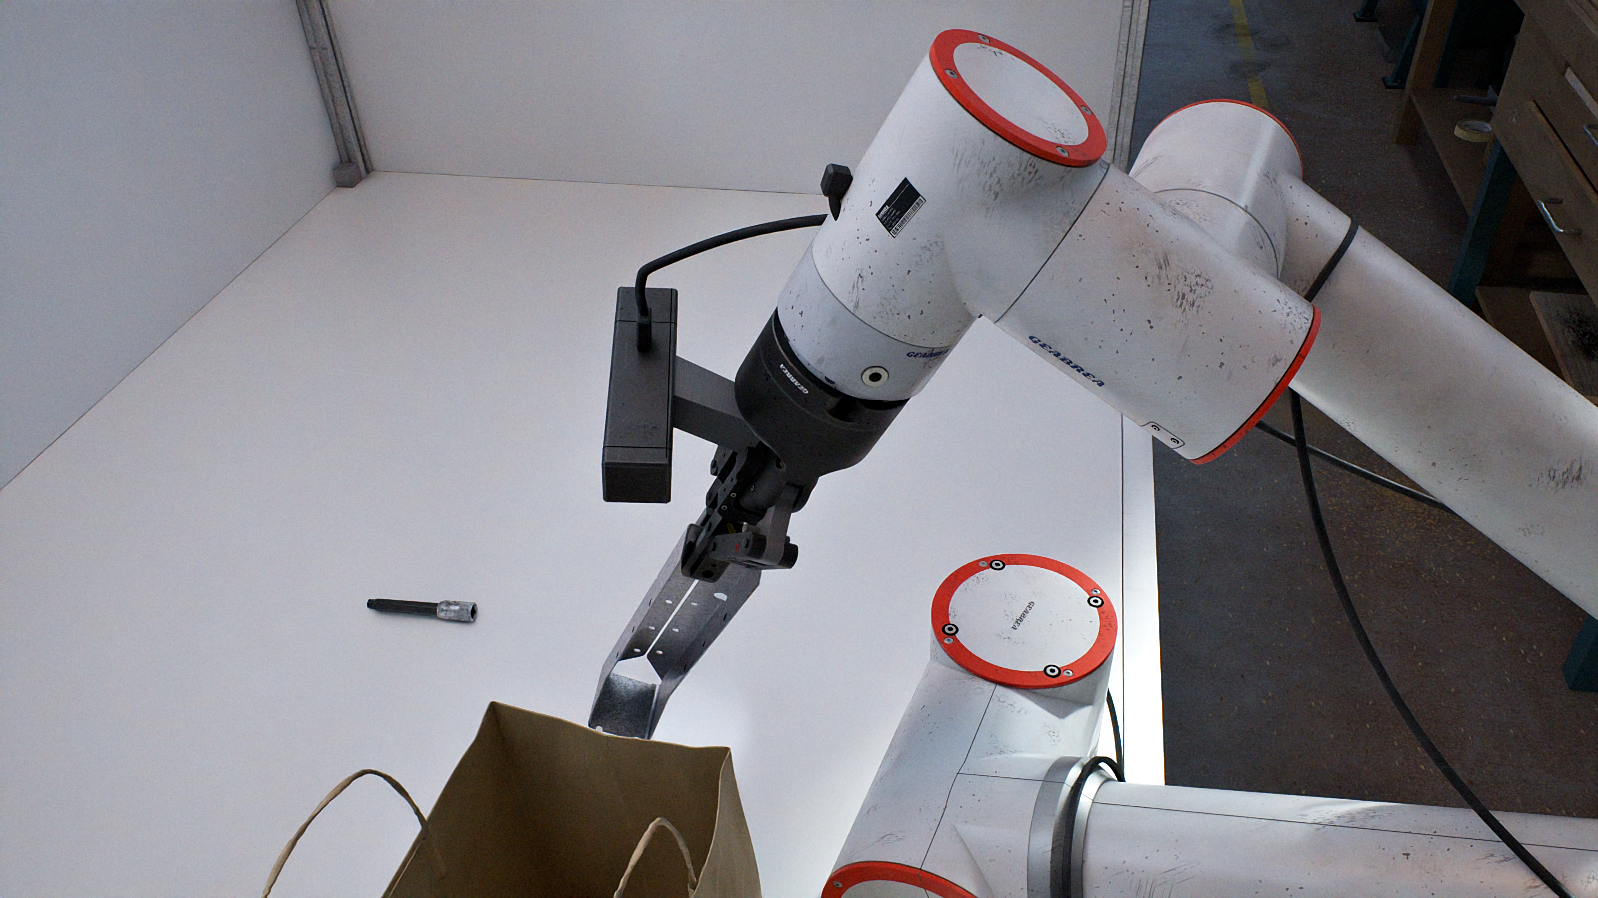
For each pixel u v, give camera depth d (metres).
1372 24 4.702
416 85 1.763
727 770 0.623
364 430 1.335
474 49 1.711
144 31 1.418
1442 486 0.577
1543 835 0.549
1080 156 0.465
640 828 0.682
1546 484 0.553
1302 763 2.027
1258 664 2.199
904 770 0.704
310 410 1.369
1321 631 2.255
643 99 1.705
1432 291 0.557
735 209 1.714
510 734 0.665
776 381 0.554
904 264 0.493
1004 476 1.226
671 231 1.670
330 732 1.003
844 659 1.042
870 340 0.518
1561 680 2.141
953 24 1.557
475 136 1.795
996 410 1.315
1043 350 0.501
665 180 1.775
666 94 1.694
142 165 1.434
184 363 1.457
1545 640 2.215
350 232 1.708
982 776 0.678
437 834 0.606
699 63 1.657
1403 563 2.386
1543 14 2.469
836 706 1.002
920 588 1.106
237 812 0.945
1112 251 0.469
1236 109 0.580
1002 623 0.775
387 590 1.134
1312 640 2.239
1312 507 0.616
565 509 1.215
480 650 1.069
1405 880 0.557
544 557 1.160
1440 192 3.594
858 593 1.104
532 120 1.760
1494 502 0.566
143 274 1.452
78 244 1.350
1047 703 0.737
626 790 0.659
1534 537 0.569
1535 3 2.516
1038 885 0.630
